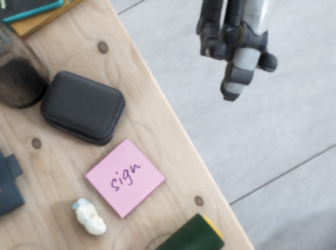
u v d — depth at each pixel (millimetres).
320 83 1607
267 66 700
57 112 850
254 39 676
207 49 702
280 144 1574
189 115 1625
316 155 1556
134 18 1726
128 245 812
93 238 821
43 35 916
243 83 702
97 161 850
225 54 690
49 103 855
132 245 812
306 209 1519
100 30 907
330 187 1527
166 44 1691
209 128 1609
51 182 850
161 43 1694
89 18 915
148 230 815
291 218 1517
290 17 1670
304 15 1667
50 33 916
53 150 863
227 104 1621
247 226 1525
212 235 753
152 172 826
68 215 834
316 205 1519
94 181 832
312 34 1648
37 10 900
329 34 1643
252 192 1549
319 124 1576
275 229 1514
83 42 905
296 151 1563
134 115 863
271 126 1590
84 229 825
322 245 1490
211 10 741
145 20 1720
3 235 836
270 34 1663
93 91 852
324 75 1612
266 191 1544
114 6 1744
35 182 853
